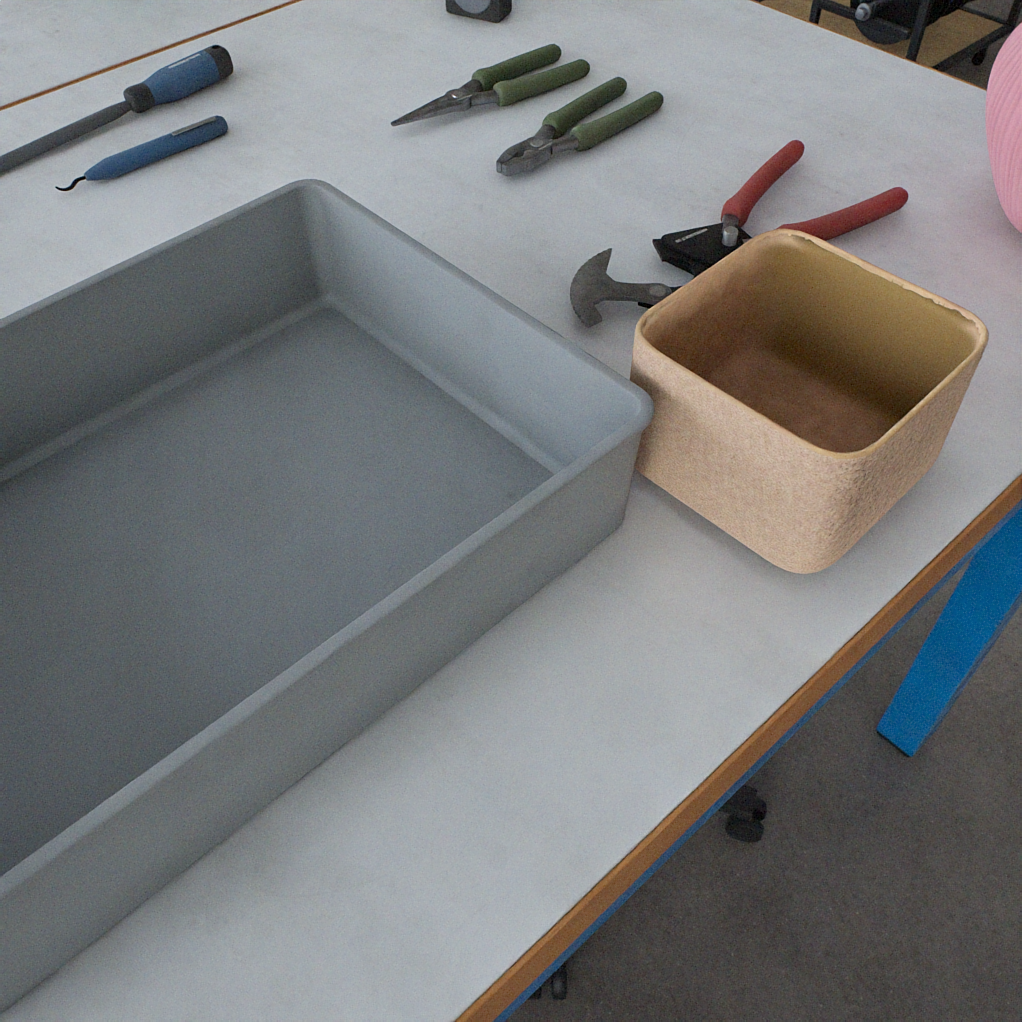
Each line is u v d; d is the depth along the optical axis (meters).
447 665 0.484
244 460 0.572
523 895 0.410
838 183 0.754
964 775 1.331
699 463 0.497
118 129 0.835
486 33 0.936
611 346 0.636
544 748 0.453
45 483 0.564
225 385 0.615
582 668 0.481
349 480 0.560
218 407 0.602
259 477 0.563
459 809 0.435
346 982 0.390
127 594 0.511
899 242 0.702
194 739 0.362
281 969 0.394
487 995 0.386
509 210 0.740
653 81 0.866
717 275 0.525
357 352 0.632
